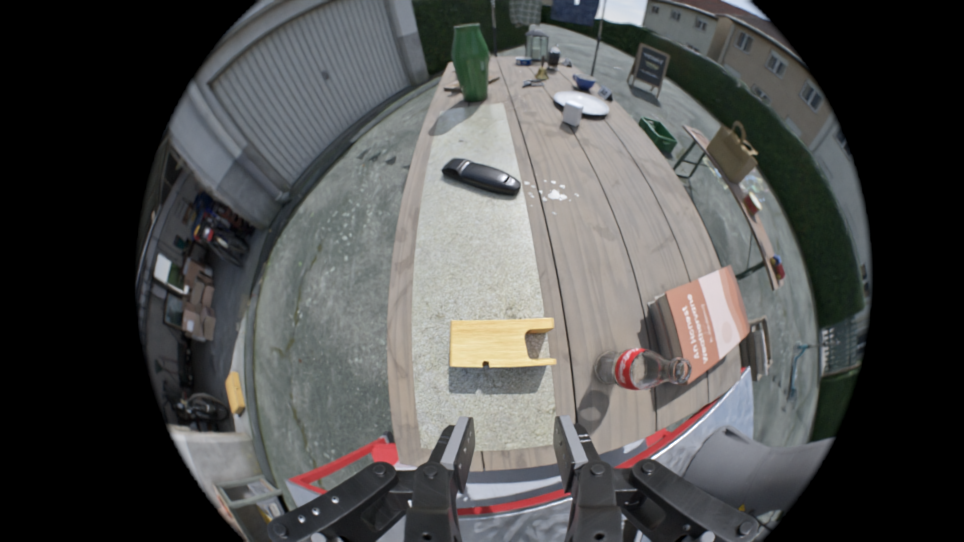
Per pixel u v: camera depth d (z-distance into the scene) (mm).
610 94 581
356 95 1735
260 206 1250
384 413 886
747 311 957
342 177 1559
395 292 345
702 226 379
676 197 409
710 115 2424
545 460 243
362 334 1042
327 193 1501
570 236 372
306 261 1243
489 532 196
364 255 1225
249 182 977
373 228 1298
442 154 467
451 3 1417
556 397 280
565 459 64
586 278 343
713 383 253
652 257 353
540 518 208
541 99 576
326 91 1315
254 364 914
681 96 2592
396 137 1708
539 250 364
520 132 492
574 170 433
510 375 293
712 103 2381
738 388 248
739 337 218
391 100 2187
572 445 66
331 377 943
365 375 959
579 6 828
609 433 251
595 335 309
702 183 1427
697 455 207
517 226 380
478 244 370
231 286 1222
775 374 683
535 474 533
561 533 187
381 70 1750
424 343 313
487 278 347
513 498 494
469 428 84
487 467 241
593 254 358
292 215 1464
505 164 441
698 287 258
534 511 216
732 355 265
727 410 236
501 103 563
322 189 1537
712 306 245
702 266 342
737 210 1323
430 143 492
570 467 56
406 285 349
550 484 512
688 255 352
